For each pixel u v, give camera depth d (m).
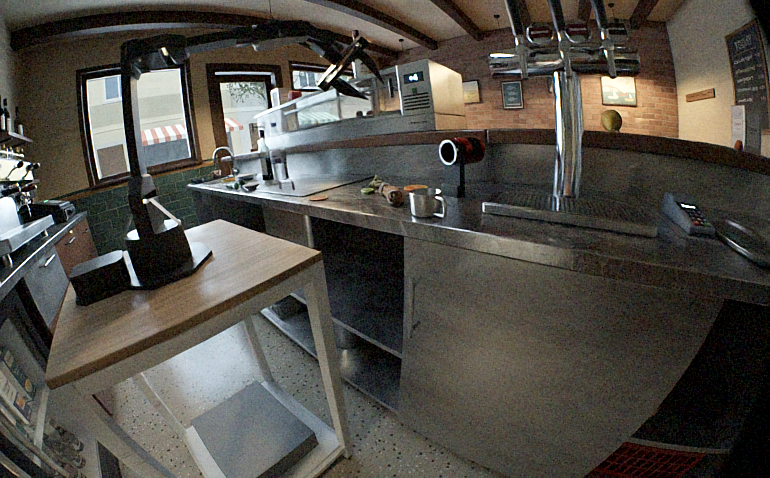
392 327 0.808
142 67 0.379
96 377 0.196
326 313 0.486
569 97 0.383
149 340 0.251
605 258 0.238
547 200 0.434
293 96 1.352
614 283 0.232
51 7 0.871
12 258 0.557
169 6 1.679
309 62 3.488
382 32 3.228
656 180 0.344
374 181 0.873
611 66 0.244
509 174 0.722
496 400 0.428
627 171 0.417
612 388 0.218
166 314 0.299
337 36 3.181
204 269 0.433
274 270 0.407
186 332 0.290
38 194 1.521
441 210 0.547
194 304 0.323
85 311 0.294
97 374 0.198
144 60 0.354
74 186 1.791
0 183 0.517
